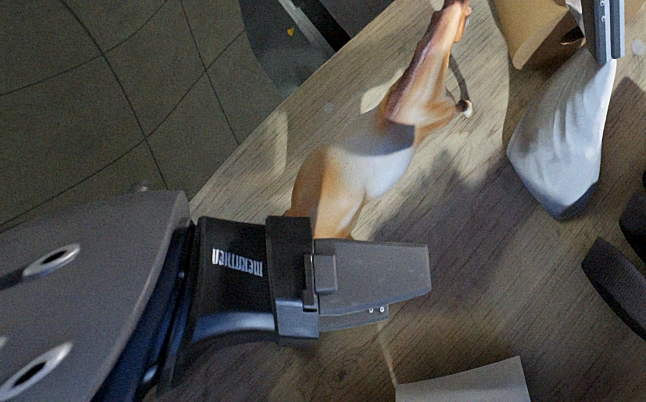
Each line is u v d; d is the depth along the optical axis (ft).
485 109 1.500
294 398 1.154
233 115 4.154
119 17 4.301
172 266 0.632
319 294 0.686
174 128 4.011
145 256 0.599
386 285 0.747
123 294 0.579
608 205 1.438
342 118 1.451
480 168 1.440
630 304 1.110
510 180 1.436
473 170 1.436
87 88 4.053
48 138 3.913
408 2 1.595
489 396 1.056
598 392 1.258
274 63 3.801
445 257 1.350
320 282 0.677
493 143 1.467
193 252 0.652
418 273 0.782
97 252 0.594
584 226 1.412
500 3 1.335
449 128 1.471
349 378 1.202
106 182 3.800
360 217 1.364
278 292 0.634
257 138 1.403
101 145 3.895
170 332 0.630
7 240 0.614
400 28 1.562
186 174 3.888
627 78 1.576
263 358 1.179
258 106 4.212
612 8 0.910
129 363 0.602
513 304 1.325
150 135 3.951
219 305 0.611
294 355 1.197
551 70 1.561
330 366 1.206
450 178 1.423
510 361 1.154
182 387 1.152
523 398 1.051
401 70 1.517
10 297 0.572
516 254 1.370
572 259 1.379
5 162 3.861
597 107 1.076
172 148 3.944
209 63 4.280
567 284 1.355
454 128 1.472
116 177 3.814
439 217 1.384
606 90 1.047
